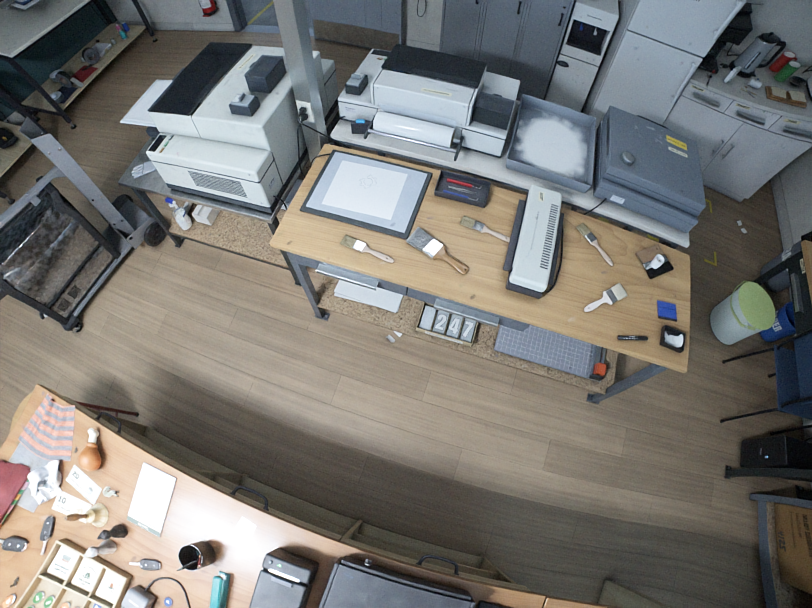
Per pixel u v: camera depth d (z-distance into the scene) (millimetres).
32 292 1961
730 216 2867
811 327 1750
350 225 1703
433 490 2120
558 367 2157
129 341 2411
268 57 1589
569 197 1778
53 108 3083
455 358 2402
